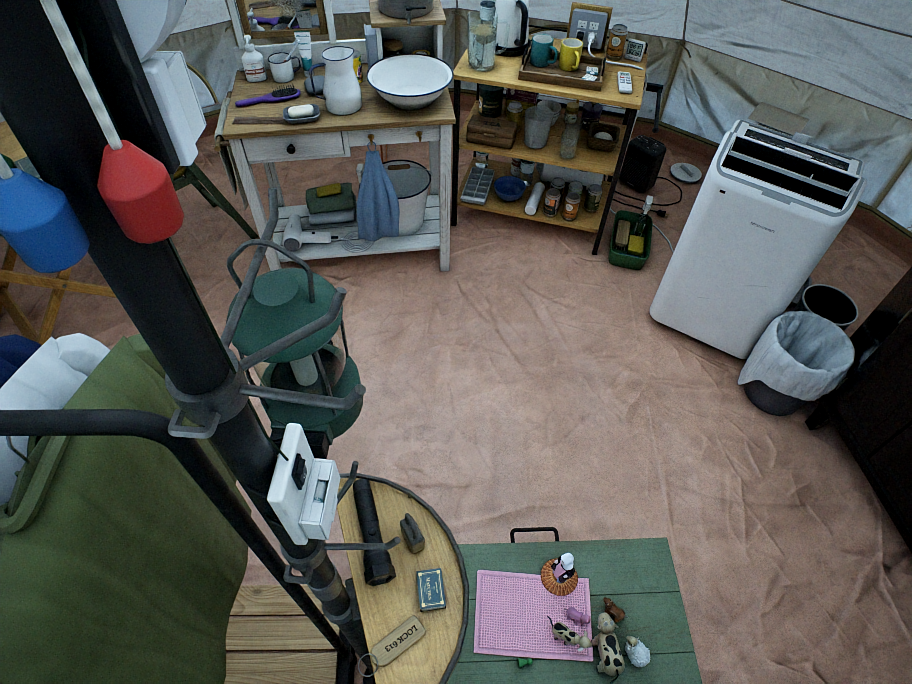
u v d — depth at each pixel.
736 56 2.679
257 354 0.398
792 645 1.640
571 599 1.302
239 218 2.557
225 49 2.966
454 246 2.672
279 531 0.560
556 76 2.099
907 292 1.720
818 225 1.706
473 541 1.831
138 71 0.233
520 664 1.203
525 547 1.378
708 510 1.900
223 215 2.794
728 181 1.784
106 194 0.220
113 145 0.213
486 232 2.736
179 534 0.841
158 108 0.251
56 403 0.739
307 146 2.001
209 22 2.803
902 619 1.680
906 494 1.673
